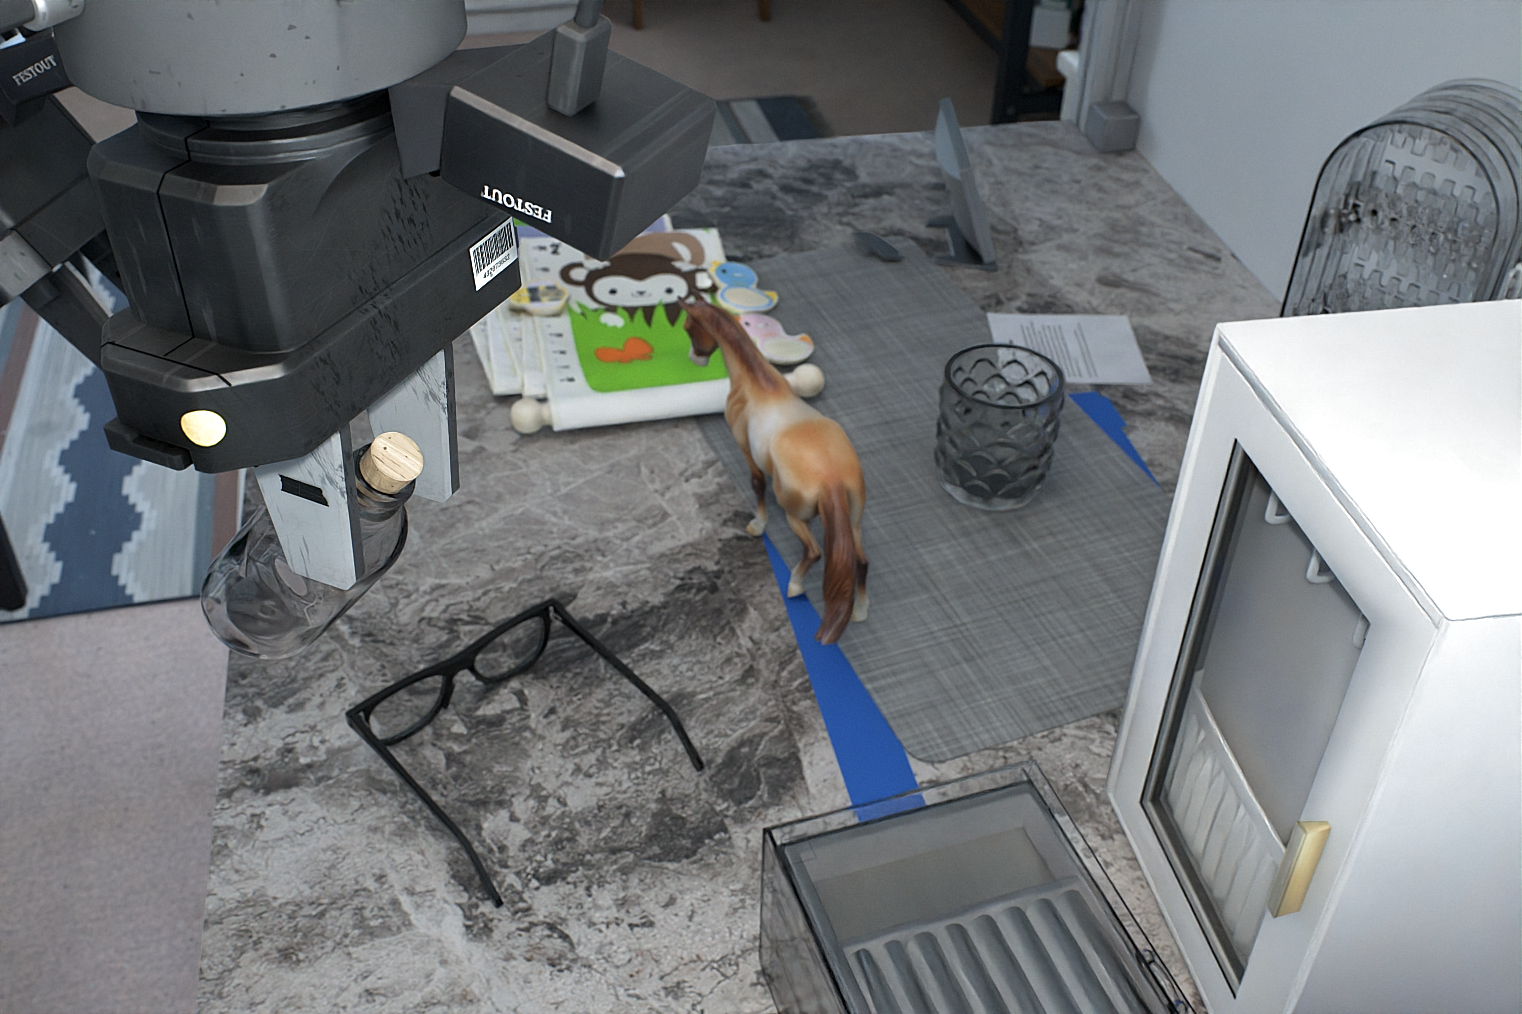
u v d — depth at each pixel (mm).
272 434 341
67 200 707
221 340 341
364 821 813
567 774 842
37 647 2036
